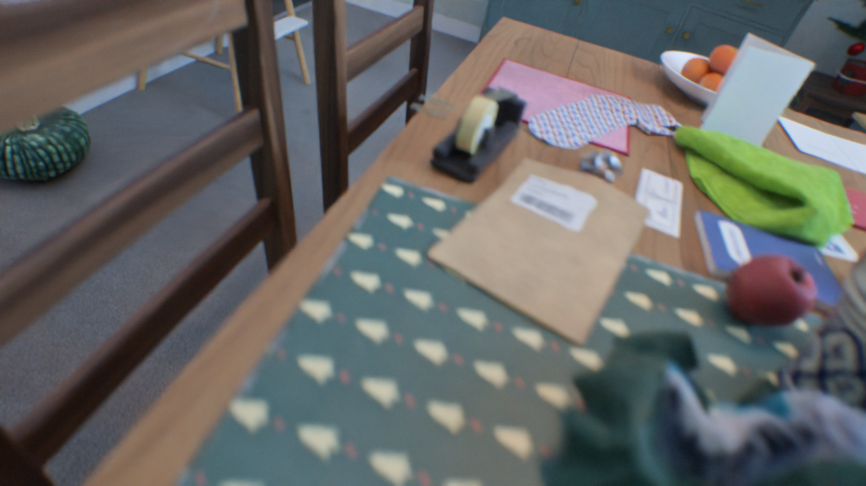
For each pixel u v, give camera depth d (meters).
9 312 0.321
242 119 0.519
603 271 0.458
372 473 0.284
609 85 0.863
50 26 0.299
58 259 0.348
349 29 2.970
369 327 0.362
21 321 0.331
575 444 0.294
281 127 0.573
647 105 0.807
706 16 2.388
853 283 0.331
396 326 0.368
